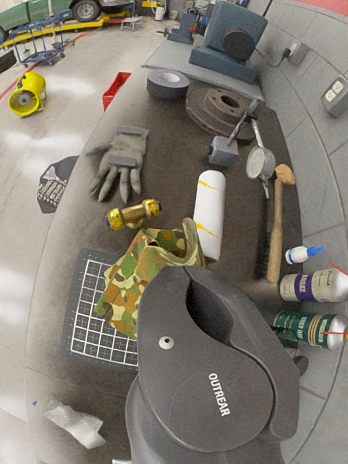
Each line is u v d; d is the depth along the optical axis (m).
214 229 0.306
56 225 0.324
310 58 0.306
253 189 0.418
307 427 0.150
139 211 0.292
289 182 0.414
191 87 0.514
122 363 0.271
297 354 0.260
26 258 1.074
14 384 0.766
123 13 2.643
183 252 0.338
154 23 3.010
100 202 0.350
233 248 0.365
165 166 0.395
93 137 0.393
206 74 0.638
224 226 0.376
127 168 0.363
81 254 0.315
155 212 0.297
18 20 1.372
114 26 2.648
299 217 0.423
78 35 2.312
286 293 0.331
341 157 0.287
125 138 0.385
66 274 0.303
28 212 1.162
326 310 0.280
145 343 0.063
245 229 0.382
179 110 0.462
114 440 0.210
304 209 0.428
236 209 0.392
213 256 0.296
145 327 0.070
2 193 1.161
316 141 0.376
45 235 1.142
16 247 1.079
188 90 0.505
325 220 0.343
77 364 0.259
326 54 0.224
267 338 0.063
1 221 1.103
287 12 0.289
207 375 0.050
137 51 2.088
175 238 0.326
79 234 0.327
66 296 0.292
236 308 0.082
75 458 0.165
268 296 0.347
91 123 1.468
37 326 0.265
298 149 0.464
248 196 0.408
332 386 0.168
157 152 0.403
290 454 0.121
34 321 0.267
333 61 0.210
